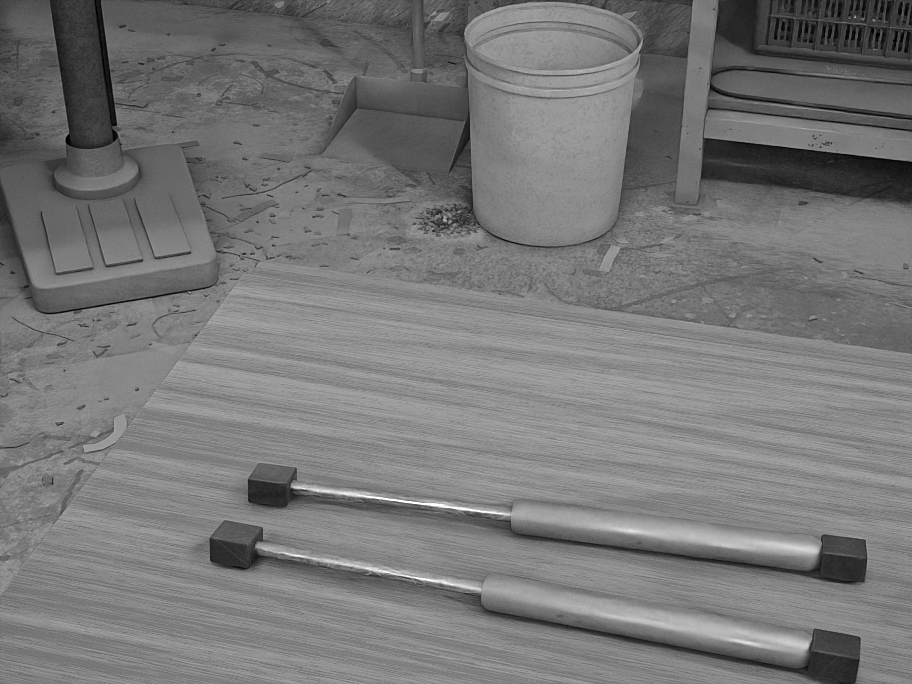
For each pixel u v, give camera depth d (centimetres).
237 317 80.8
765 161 297.8
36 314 251.2
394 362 77.3
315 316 80.9
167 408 74.0
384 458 70.8
